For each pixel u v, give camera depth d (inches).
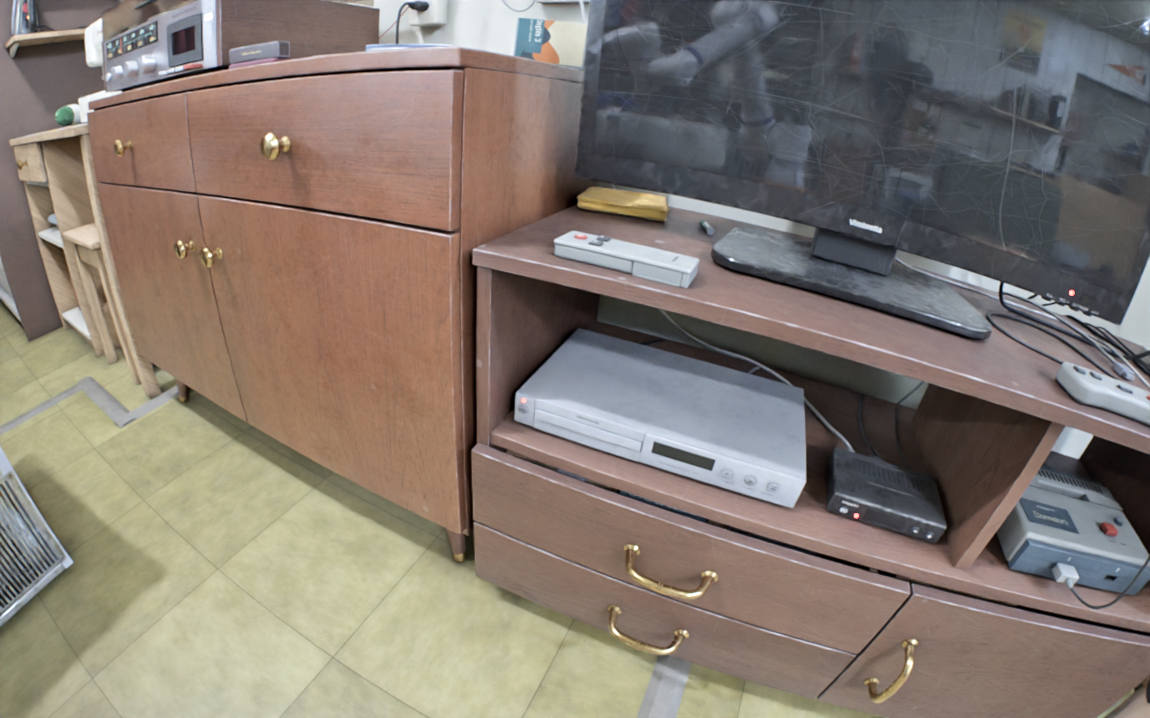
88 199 44.40
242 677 23.25
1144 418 11.37
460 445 25.32
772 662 22.52
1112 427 11.52
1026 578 16.58
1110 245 13.94
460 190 19.23
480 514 26.46
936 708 19.36
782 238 24.15
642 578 21.15
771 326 16.05
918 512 19.01
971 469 18.86
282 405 30.94
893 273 21.20
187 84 22.85
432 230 20.10
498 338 22.60
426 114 17.56
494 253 19.41
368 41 32.58
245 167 23.04
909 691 19.64
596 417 23.06
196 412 44.35
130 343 41.72
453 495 26.72
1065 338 18.61
